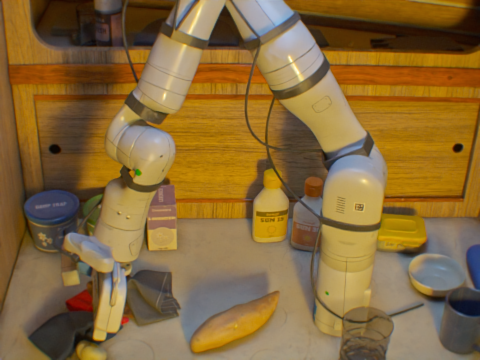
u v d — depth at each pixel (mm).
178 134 1511
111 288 1103
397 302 1401
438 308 1388
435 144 1557
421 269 1466
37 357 1256
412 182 1604
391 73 1444
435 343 1309
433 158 1575
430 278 1454
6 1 1343
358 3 1646
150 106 1082
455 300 1311
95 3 1440
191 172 1558
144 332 1319
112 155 1110
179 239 1550
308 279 1453
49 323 1295
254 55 1126
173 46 1058
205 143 1524
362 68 1436
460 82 1458
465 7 1600
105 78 1426
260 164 1554
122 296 1106
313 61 1112
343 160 1187
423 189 1615
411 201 1612
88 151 1522
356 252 1226
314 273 1469
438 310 1383
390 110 1512
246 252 1520
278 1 1121
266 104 1484
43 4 1719
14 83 1421
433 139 1551
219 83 1450
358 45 1595
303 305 1390
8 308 1356
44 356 1259
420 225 1533
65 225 1470
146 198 1122
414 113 1518
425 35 1645
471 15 1599
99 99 1458
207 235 1564
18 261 1472
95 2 1438
